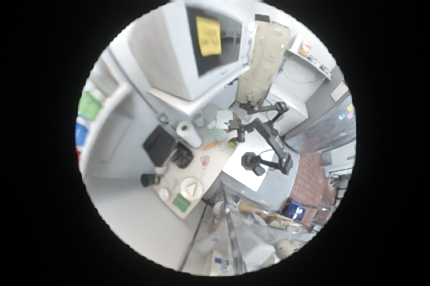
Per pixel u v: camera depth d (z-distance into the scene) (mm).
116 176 255
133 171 412
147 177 440
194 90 165
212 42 100
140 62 129
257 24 296
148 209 298
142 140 427
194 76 138
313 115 627
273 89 970
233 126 345
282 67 784
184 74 116
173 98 219
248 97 547
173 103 207
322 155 1048
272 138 312
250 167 681
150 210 304
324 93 379
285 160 290
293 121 1001
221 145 703
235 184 1171
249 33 140
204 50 104
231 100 1677
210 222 415
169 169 618
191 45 80
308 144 840
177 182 569
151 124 449
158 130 408
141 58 106
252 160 598
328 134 431
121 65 105
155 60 101
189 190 499
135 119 316
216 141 722
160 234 177
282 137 1488
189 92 157
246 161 660
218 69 182
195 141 590
